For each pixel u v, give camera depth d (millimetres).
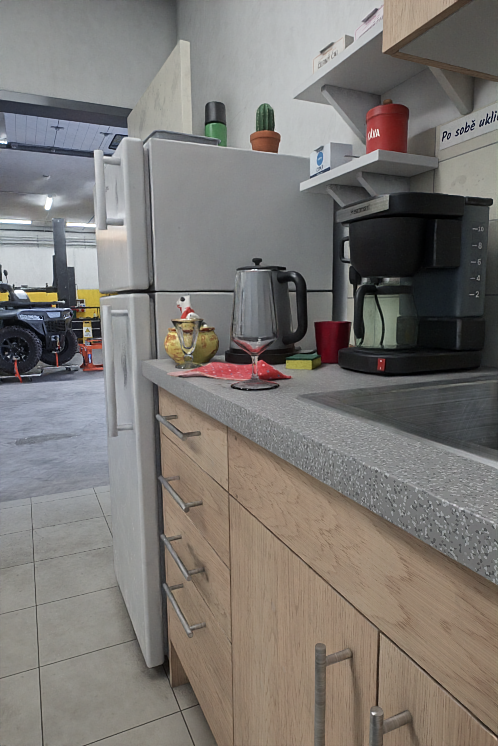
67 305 10803
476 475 399
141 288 1246
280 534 683
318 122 1555
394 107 1082
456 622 402
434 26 734
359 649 529
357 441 499
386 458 444
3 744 1199
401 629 464
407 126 1113
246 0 1945
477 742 390
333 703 586
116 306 1417
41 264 13884
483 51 807
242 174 1314
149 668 1443
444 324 987
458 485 378
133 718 1270
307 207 1406
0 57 2418
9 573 1963
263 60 1854
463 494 360
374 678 509
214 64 2285
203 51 2398
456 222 917
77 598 1790
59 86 2539
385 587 482
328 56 1227
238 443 799
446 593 409
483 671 380
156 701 1323
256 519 756
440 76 1001
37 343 6883
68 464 3295
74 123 5610
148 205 1235
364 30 1116
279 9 1722
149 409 1289
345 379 893
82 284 14399
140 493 1311
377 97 1283
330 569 571
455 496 357
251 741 841
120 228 1282
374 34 1001
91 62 2586
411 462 433
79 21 2540
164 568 1386
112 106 2644
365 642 519
